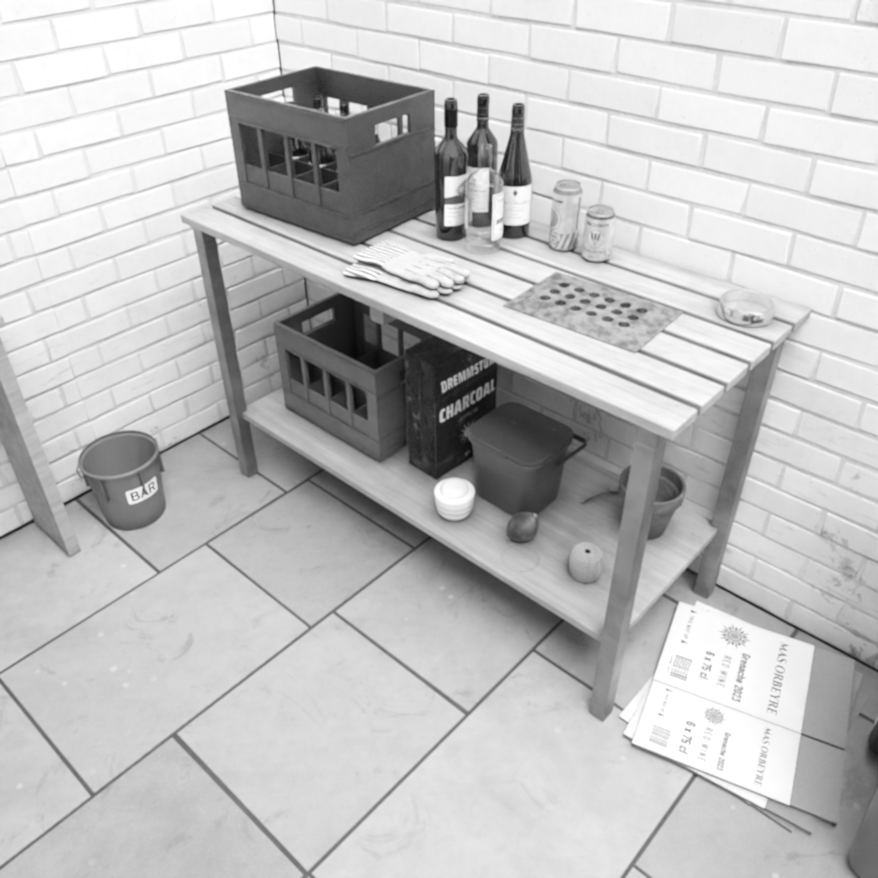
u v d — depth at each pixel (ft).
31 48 6.243
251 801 5.621
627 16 5.395
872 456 5.641
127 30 6.722
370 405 6.969
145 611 6.989
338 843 5.399
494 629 6.796
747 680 6.268
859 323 5.279
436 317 5.365
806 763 5.714
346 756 5.886
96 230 7.211
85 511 8.017
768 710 6.055
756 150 5.228
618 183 6.025
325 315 9.346
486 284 5.739
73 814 5.557
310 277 5.966
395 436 7.292
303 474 8.442
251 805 5.599
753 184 5.352
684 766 5.742
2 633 6.821
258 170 6.564
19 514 7.797
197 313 8.382
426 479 7.117
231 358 7.576
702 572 6.909
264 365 9.366
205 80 7.409
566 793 5.644
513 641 6.695
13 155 6.452
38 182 6.678
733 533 6.776
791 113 4.985
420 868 5.253
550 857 5.298
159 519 7.912
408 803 5.601
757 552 6.697
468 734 6.018
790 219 5.278
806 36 4.736
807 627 6.695
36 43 6.255
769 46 4.897
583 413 7.304
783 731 5.915
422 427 6.868
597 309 5.347
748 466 6.236
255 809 5.576
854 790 5.636
